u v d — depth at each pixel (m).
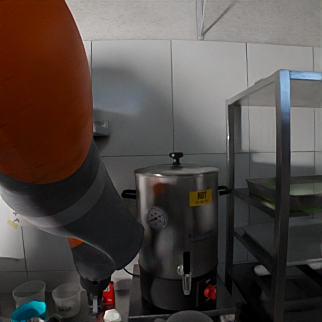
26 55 0.116
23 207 0.246
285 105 0.516
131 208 0.908
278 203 0.538
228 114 0.882
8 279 0.885
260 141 0.931
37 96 0.130
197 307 0.623
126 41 0.866
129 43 0.868
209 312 0.607
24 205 0.240
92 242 0.346
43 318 0.662
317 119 0.946
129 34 0.873
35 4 0.115
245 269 0.897
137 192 0.643
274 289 0.550
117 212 0.362
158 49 0.878
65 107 0.153
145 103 0.887
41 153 0.164
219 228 0.940
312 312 0.634
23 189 0.203
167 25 0.882
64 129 0.165
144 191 0.609
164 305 0.599
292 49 0.919
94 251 0.414
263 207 0.659
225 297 0.662
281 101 0.514
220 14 0.895
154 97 0.888
